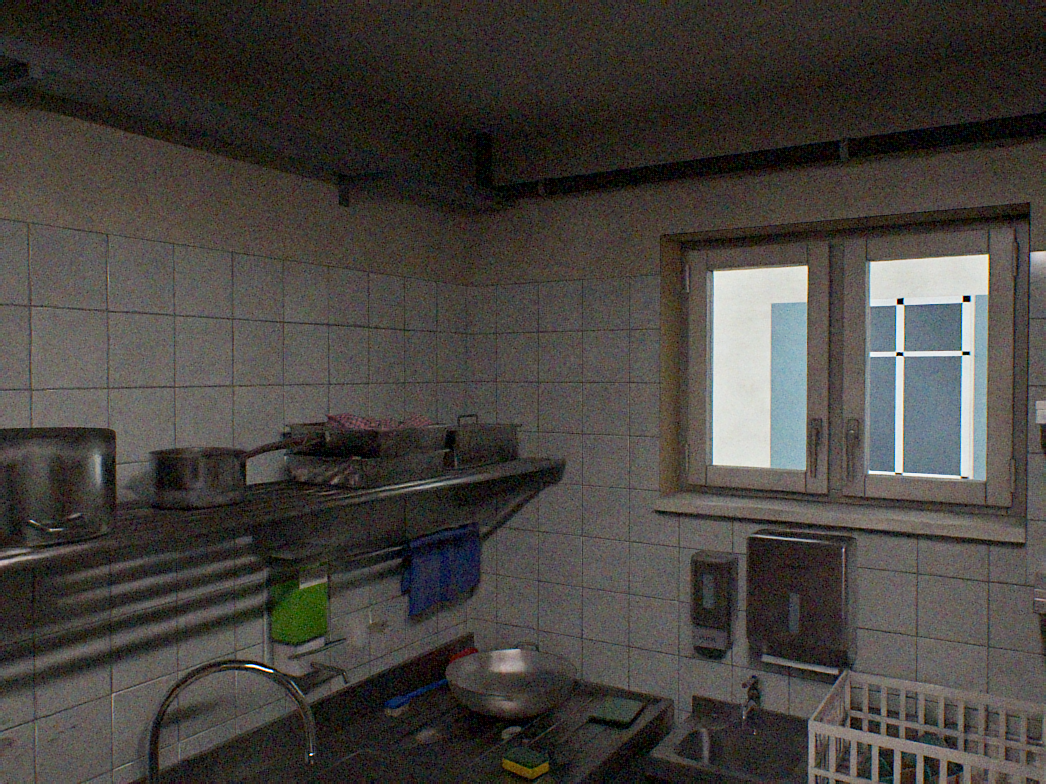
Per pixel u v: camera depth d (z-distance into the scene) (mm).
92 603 1698
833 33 1880
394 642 2477
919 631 2106
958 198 2046
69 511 1314
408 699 2394
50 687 1629
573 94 2293
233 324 1982
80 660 1679
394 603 2475
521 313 2685
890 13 1775
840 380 2339
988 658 2031
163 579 1833
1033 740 1967
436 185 2350
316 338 2204
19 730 1581
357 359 2333
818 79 2176
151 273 1801
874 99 2139
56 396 1633
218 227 1945
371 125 2373
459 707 2417
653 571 2470
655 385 2456
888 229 2269
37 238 1599
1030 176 1969
